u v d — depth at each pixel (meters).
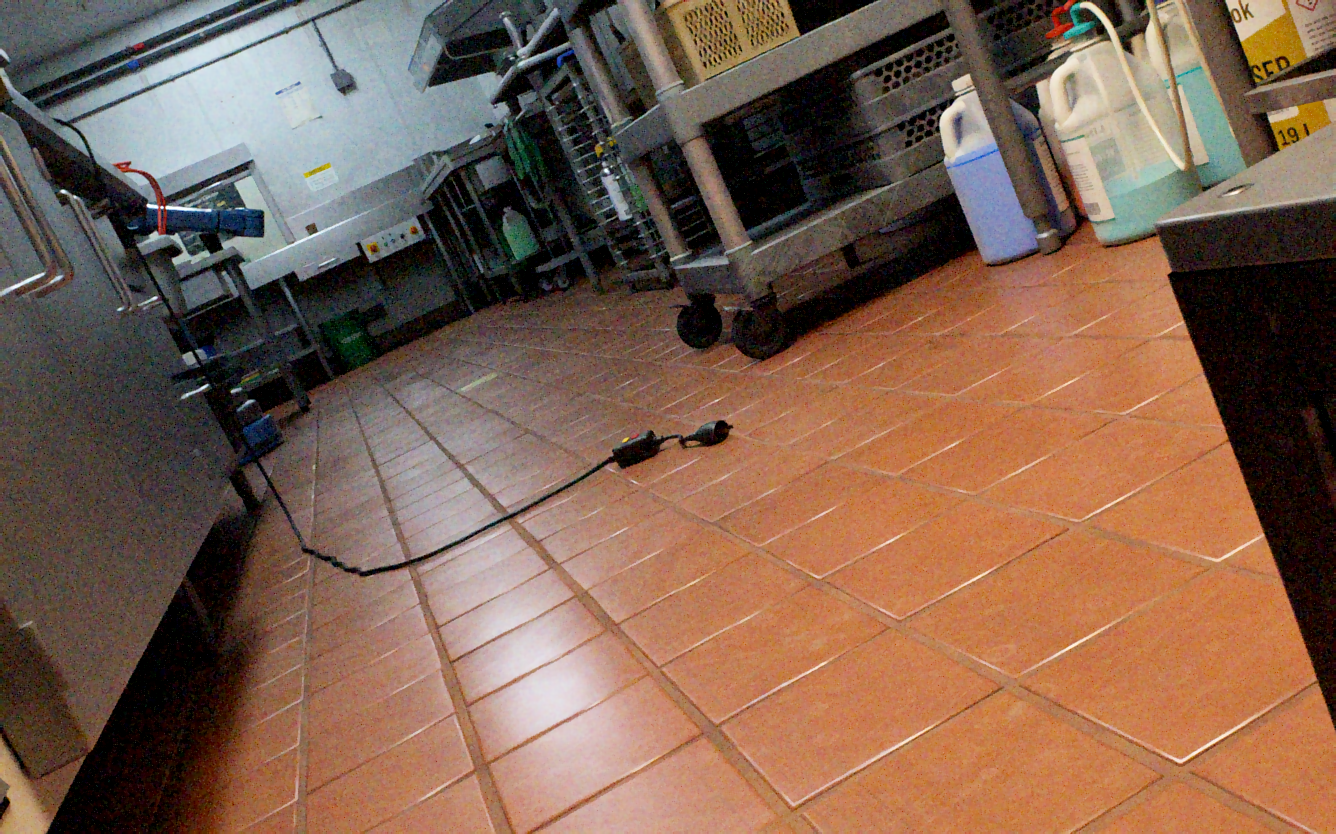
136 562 1.241
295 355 8.713
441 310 9.477
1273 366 0.383
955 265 2.310
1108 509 1.002
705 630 1.127
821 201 2.627
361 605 1.831
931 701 0.830
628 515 1.634
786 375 2.042
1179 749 0.669
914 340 1.872
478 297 9.460
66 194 2.213
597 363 3.270
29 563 0.917
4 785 0.788
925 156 2.252
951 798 0.718
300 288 9.230
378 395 5.572
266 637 1.905
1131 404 1.200
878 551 1.125
